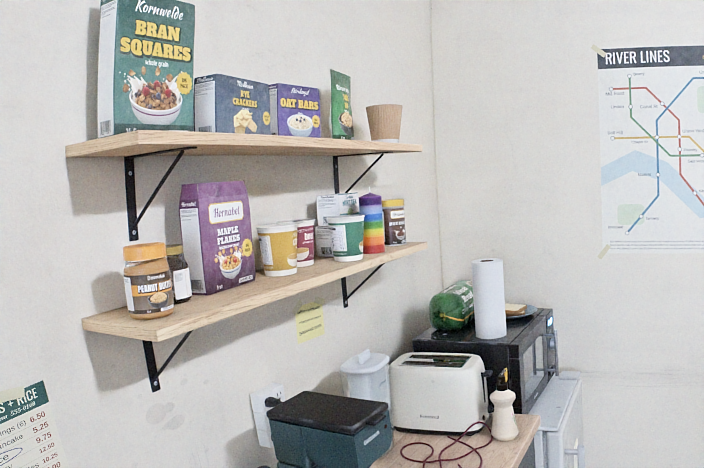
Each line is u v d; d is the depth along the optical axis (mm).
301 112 1252
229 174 1136
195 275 933
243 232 1049
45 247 688
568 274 2193
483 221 2249
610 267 2154
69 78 721
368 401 1052
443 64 2224
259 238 1128
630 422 2194
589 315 2190
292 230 1143
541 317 1953
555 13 2105
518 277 2239
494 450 1413
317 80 1465
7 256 627
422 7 2137
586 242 2166
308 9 1404
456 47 2205
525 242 2219
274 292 980
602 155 2119
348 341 1602
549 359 2013
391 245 1587
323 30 1482
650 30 2033
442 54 2221
